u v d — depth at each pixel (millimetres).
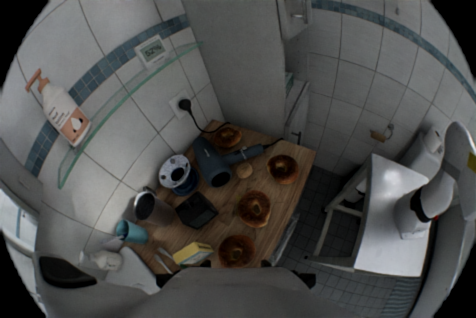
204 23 356
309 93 791
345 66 569
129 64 294
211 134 632
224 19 323
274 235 381
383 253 284
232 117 718
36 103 96
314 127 1035
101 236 348
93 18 127
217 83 576
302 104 689
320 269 893
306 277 113
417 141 473
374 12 242
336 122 883
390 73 416
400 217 297
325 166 1298
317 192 1238
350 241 938
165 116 475
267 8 250
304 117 865
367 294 616
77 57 155
